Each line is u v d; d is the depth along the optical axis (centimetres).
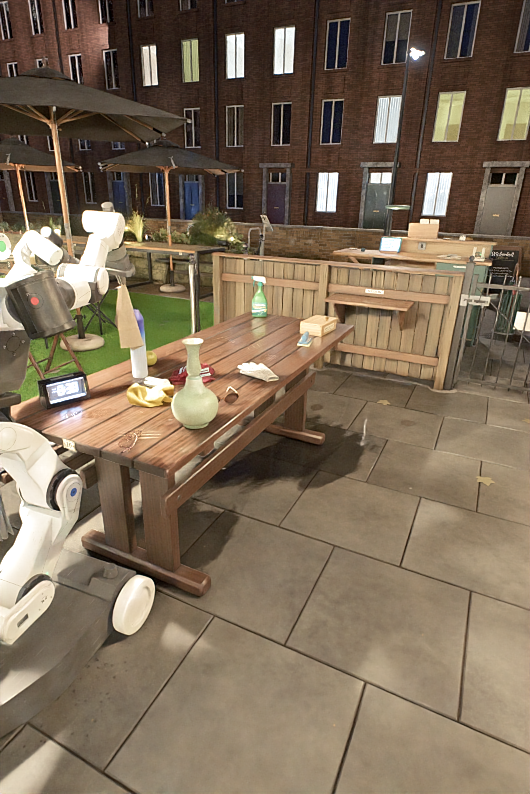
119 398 182.0
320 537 223.6
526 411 369.2
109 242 148.3
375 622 179.0
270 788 127.4
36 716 143.4
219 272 461.2
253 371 208.9
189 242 883.0
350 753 136.1
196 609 182.4
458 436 325.8
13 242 1051.4
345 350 435.1
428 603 188.3
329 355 448.1
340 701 150.2
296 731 141.3
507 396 397.5
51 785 126.7
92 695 149.9
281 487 261.9
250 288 460.3
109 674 156.6
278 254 1350.5
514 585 198.4
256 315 315.8
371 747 137.7
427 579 200.4
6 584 147.1
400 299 401.2
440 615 182.9
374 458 294.6
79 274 136.0
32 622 147.3
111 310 663.2
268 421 245.1
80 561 178.0
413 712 147.5
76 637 149.8
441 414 359.6
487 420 351.7
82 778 128.5
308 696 151.4
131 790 126.6
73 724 141.5
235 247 872.9
